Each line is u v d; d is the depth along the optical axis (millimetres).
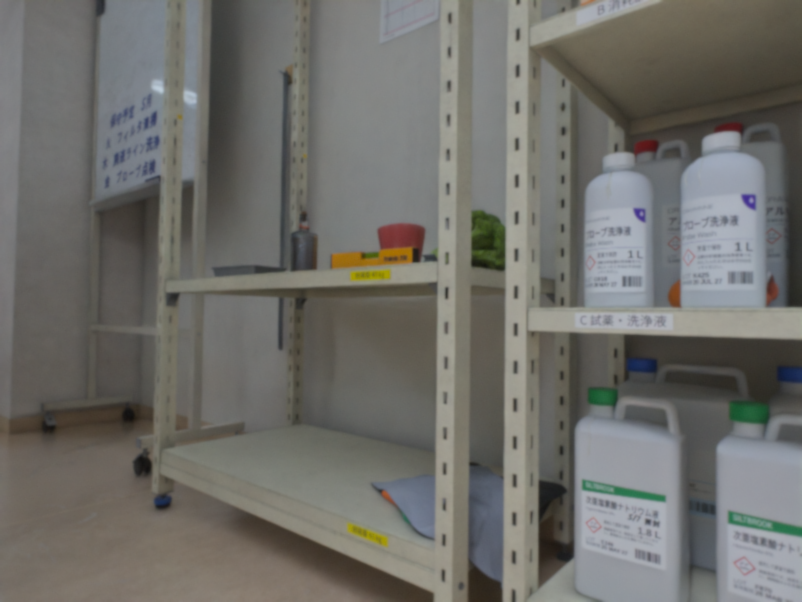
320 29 1691
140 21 2015
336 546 885
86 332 2276
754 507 572
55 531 1160
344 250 1588
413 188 1422
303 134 1649
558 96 1083
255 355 1865
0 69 2313
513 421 697
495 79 1267
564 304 1062
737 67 807
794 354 879
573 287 1072
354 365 1545
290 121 1777
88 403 2229
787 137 895
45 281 2160
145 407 2398
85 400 2221
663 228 862
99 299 2317
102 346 2324
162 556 1048
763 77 839
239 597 900
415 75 1429
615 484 671
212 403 2038
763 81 853
